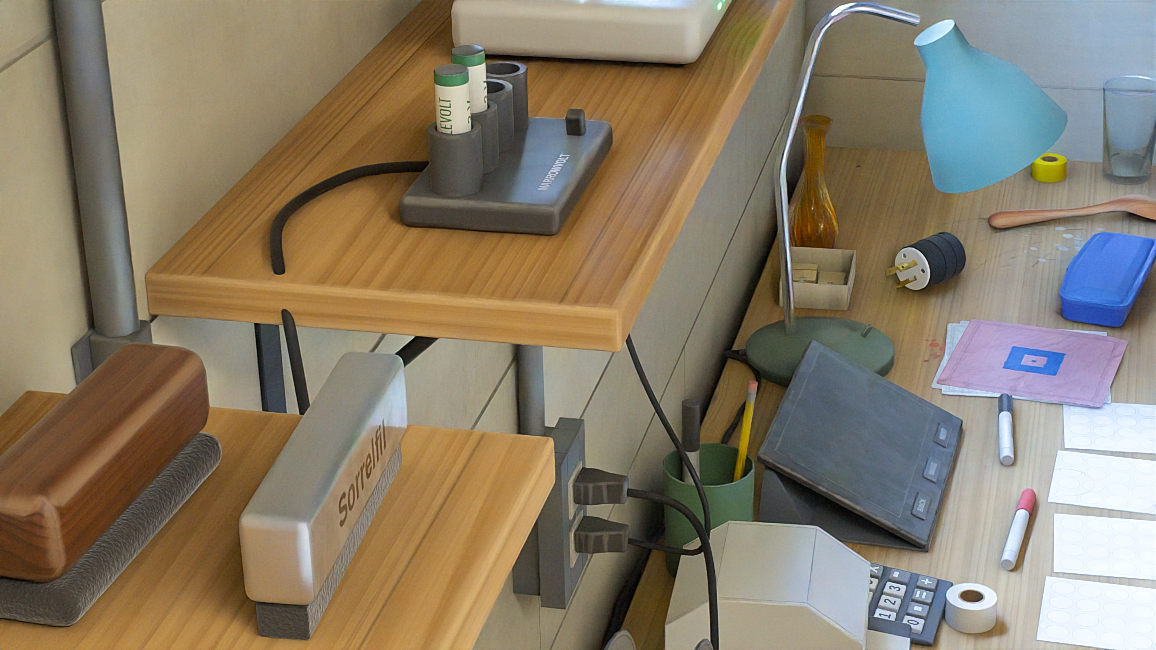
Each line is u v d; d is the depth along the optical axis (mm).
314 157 1020
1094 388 2229
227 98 976
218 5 958
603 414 1816
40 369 819
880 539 1973
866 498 1969
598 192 972
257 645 652
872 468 2015
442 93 919
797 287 2420
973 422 2177
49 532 647
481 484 736
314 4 1075
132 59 877
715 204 2285
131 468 687
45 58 804
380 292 881
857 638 1658
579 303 866
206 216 958
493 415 1469
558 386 1649
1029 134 2145
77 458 665
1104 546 1956
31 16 791
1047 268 2510
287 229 942
